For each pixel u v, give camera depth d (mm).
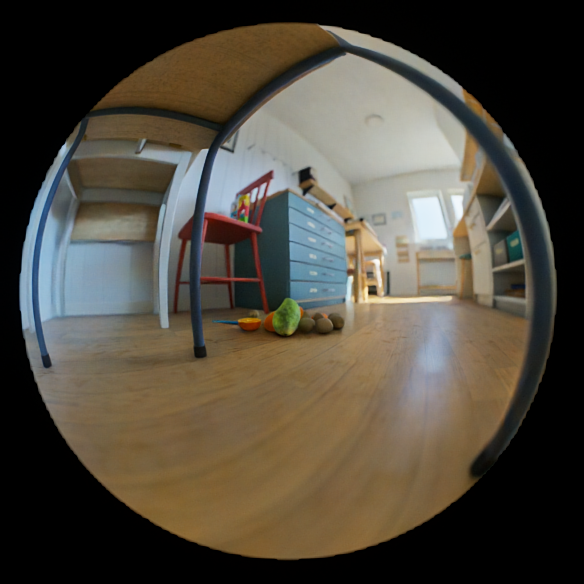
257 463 77
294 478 63
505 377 58
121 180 442
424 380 156
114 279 616
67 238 267
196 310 270
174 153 421
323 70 641
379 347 314
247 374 229
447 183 1883
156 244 728
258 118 1333
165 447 68
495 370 87
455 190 1803
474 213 559
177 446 74
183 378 191
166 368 209
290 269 892
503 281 392
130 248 687
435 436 64
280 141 1633
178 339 371
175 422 103
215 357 285
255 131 1327
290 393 181
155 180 580
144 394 127
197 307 271
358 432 104
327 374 227
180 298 958
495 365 96
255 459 80
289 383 206
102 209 459
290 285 891
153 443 66
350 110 1290
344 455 80
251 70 81
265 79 104
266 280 1007
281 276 926
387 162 2314
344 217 2789
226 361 272
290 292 891
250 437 105
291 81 111
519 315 190
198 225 255
